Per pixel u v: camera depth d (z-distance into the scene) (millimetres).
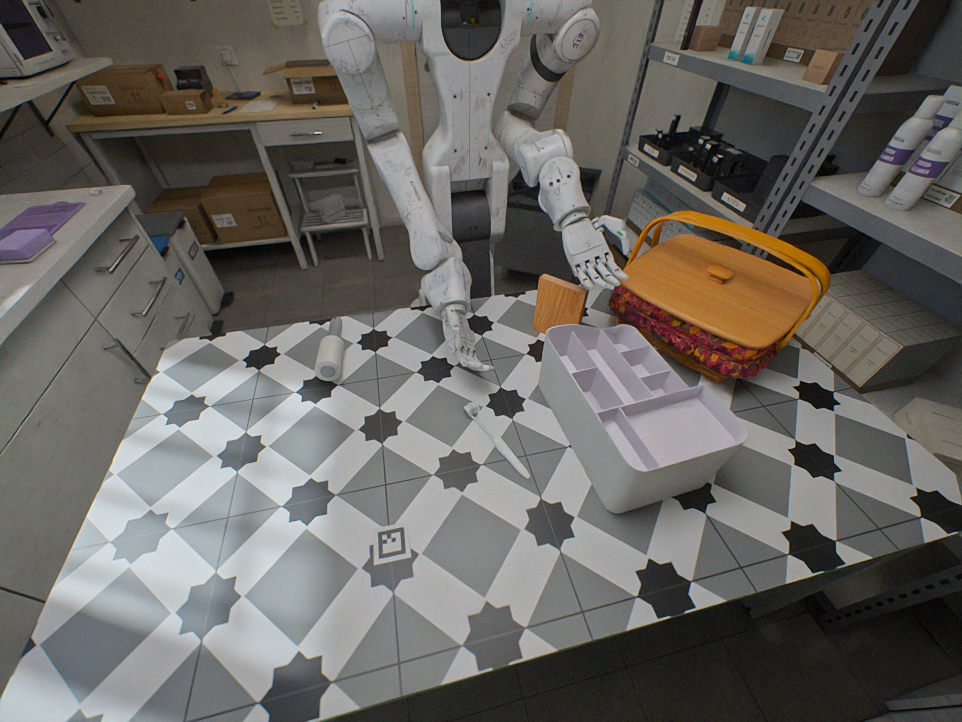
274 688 488
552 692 1044
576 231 763
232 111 1876
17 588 715
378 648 517
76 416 895
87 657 510
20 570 725
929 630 1140
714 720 1005
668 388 735
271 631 530
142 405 800
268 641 522
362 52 723
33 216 1004
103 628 532
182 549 604
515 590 564
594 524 631
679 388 706
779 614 1168
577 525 629
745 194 1343
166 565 588
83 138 1782
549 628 532
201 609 548
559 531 623
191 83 1935
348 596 559
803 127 1366
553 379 742
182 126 1833
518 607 549
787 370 868
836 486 676
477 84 809
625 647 1112
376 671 500
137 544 609
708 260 917
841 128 893
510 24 746
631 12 2126
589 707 1023
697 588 566
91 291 997
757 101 1513
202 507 650
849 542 611
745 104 1564
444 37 743
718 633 1135
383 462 709
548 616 542
